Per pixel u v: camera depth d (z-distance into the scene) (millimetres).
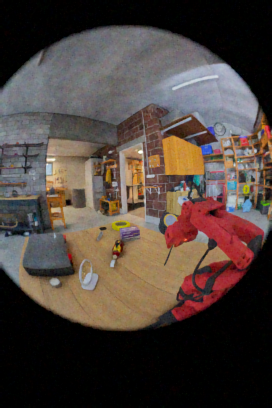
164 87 1607
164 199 2216
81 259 321
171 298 114
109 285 199
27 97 1041
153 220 2383
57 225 2212
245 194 1680
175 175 2435
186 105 2111
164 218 298
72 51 478
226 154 2166
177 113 1930
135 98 2079
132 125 2869
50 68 656
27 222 1540
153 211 2389
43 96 1324
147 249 401
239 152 1992
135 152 4739
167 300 111
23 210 1591
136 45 564
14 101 824
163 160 2250
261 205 795
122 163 3412
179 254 319
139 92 1856
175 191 2112
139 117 2634
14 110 1107
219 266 67
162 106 2344
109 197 3677
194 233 167
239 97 630
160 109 2372
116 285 200
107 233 583
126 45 571
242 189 1951
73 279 197
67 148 3915
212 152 2727
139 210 3693
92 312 72
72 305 78
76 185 5332
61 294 108
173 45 387
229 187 2141
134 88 1725
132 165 6186
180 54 565
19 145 1487
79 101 1952
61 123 2279
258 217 716
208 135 2235
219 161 2629
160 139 2253
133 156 5548
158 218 2271
